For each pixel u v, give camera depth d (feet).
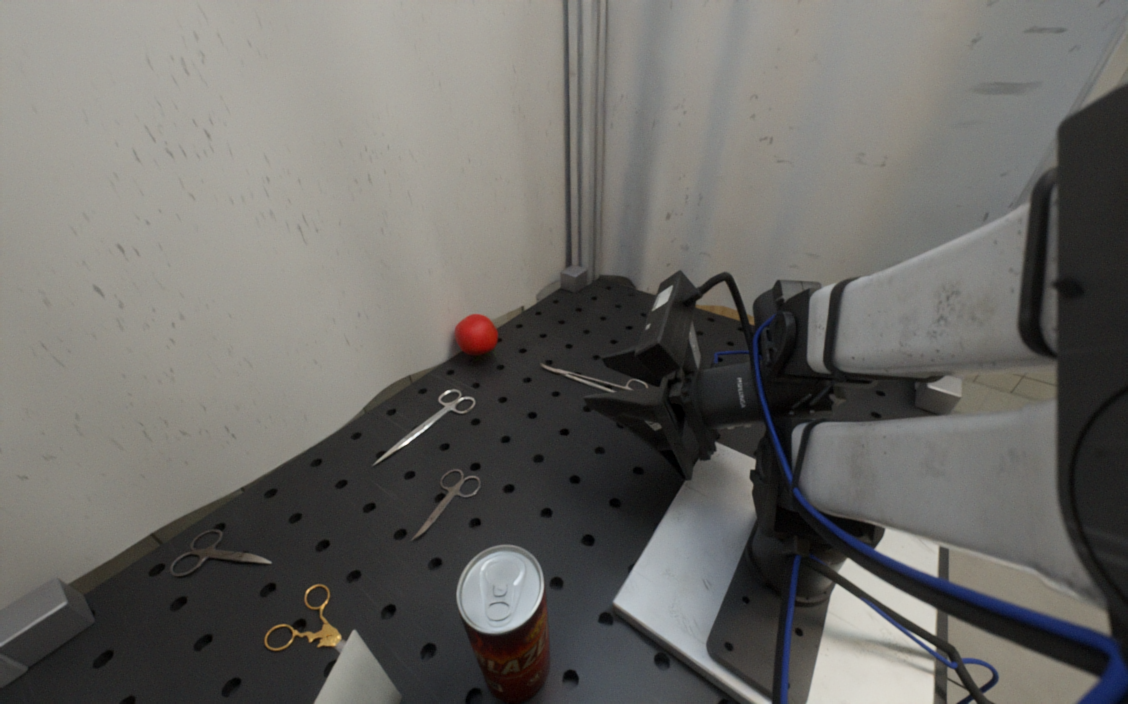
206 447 1.406
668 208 2.383
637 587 1.204
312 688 1.064
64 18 0.910
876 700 0.996
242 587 1.261
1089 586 0.355
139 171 1.070
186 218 1.172
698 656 1.069
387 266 1.740
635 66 2.178
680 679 1.073
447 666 1.099
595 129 2.311
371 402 2.747
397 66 1.518
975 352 0.531
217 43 1.138
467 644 1.139
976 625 0.419
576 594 1.239
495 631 0.805
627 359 1.518
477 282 2.252
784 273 2.204
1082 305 0.337
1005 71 1.486
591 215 2.524
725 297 2.511
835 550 1.054
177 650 1.133
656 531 1.339
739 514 1.384
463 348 2.036
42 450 1.129
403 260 1.767
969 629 3.508
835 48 1.712
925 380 0.825
